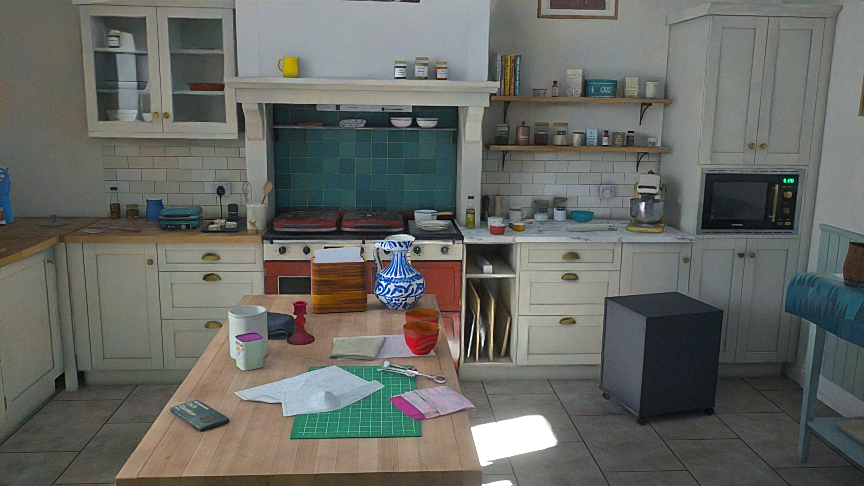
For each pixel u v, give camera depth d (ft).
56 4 14.149
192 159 14.876
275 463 5.016
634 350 12.512
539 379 14.526
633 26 15.041
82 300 13.316
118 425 12.218
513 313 14.136
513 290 14.140
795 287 11.078
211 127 13.757
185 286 13.432
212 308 13.523
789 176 13.865
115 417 12.530
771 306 14.365
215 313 13.545
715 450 11.683
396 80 12.979
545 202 15.212
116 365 13.597
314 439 5.378
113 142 14.724
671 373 12.475
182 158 14.857
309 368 6.763
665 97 15.300
